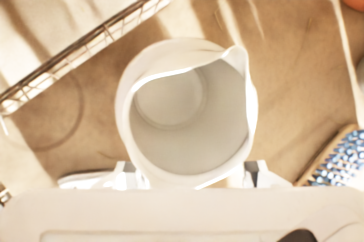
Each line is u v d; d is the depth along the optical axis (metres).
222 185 0.587
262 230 0.181
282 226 0.183
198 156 0.322
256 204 0.199
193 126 0.364
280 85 0.595
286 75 0.596
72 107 0.543
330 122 0.613
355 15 0.612
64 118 0.542
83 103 0.546
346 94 0.616
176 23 0.562
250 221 0.187
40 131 0.537
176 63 0.237
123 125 0.245
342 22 0.609
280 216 0.190
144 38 0.556
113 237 0.182
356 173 0.627
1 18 1.248
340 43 0.610
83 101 0.545
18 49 1.264
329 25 0.605
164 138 0.353
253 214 0.192
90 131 0.549
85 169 0.551
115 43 0.549
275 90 0.594
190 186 0.259
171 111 0.371
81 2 1.291
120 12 0.561
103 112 0.551
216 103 0.352
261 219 0.188
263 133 0.594
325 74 0.608
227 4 0.574
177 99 0.369
